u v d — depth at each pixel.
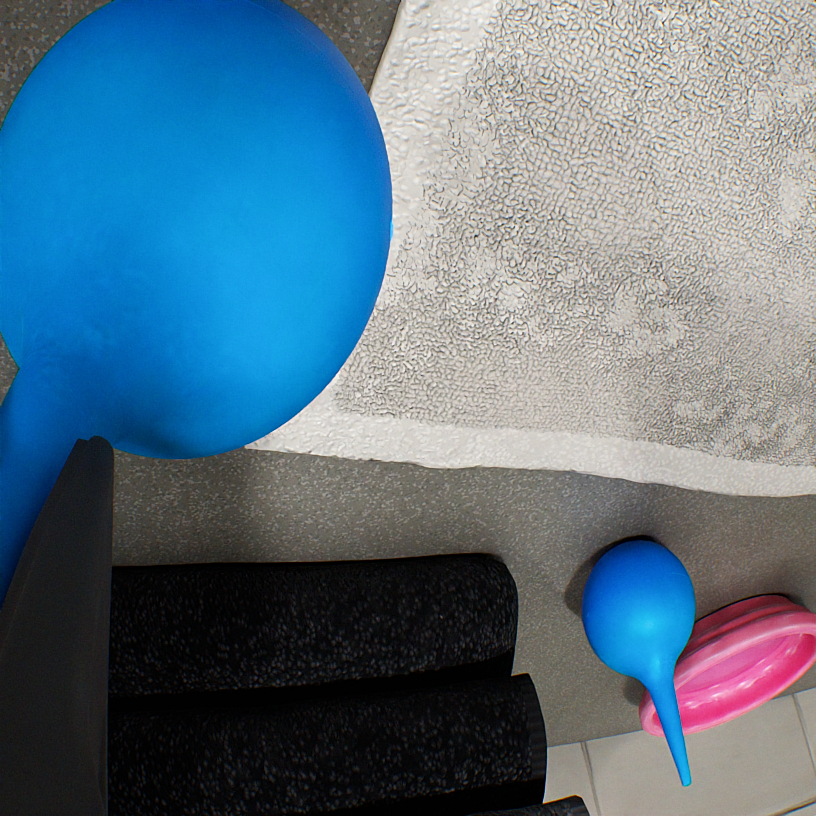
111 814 0.277
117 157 0.080
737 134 0.231
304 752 0.298
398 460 0.306
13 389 0.073
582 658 0.474
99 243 0.080
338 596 0.335
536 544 0.375
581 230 0.247
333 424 0.286
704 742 0.610
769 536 0.420
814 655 0.486
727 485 0.364
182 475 0.300
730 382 0.313
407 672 0.336
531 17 0.197
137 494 0.303
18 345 0.089
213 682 0.319
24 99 0.087
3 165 0.086
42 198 0.082
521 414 0.300
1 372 0.250
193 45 0.084
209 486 0.307
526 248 0.250
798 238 0.265
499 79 0.207
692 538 0.402
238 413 0.094
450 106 0.211
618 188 0.238
